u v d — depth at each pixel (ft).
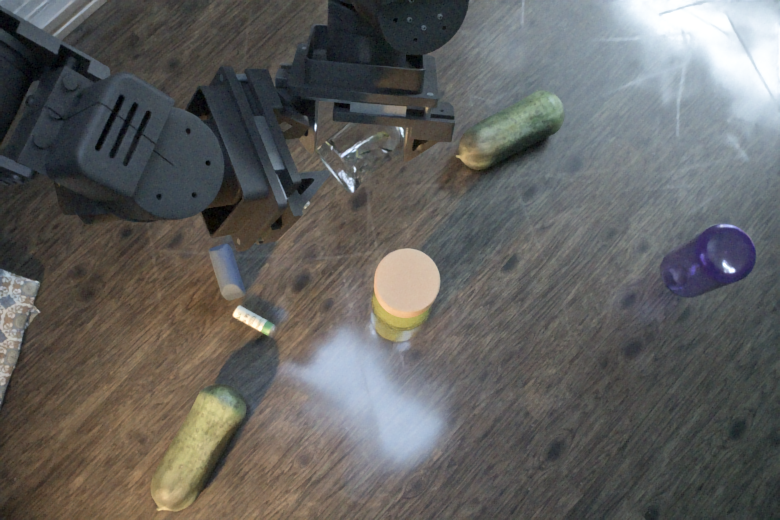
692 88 2.901
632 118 2.860
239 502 2.461
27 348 2.559
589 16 2.963
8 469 2.460
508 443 2.540
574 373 2.608
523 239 2.723
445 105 1.636
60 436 2.492
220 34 2.883
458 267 2.688
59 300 2.604
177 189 1.141
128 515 2.438
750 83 2.916
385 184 2.756
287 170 1.434
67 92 1.150
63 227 2.670
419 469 2.508
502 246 2.713
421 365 2.595
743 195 2.798
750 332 2.668
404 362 2.596
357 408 2.551
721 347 2.650
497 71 2.888
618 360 2.625
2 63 1.120
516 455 2.531
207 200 1.178
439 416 2.554
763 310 2.690
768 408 2.603
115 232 2.672
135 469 2.474
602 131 2.841
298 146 2.780
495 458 2.526
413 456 2.518
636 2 2.987
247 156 1.402
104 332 2.583
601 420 2.571
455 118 2.832
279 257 2.672
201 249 2.669
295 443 2.514
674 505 2.510
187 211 1.155
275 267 2.662
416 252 2.026
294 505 2.465
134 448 2.491
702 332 2.661
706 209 2.778
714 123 2.867
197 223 2.692
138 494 2.455
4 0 2.748
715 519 2.504
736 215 2.777
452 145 2.804
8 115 1.163
